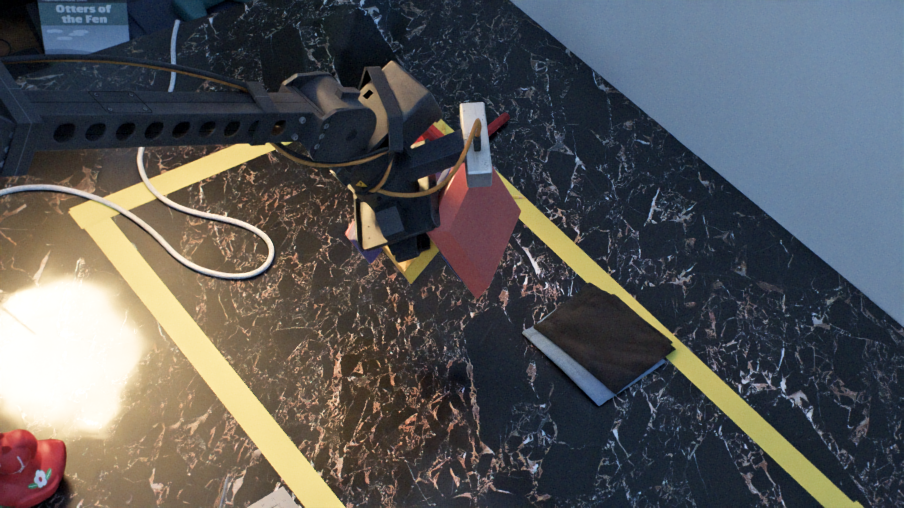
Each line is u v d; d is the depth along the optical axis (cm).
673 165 167.8
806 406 141.6
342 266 145.1
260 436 126.8
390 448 128.4
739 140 162.4
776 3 148.3
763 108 156.8
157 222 145.2
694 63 163.2
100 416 125.4
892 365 148.4
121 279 138.3
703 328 147.6
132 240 142.6
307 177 154.6
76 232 142.1
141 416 126.2
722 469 133.5
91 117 85.7
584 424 134.7
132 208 146.1
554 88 175.3
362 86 115.9
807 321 151.2
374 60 173.1
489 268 126.7
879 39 138.8
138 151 152.2
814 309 152.8
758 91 156.3
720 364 144.0
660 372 141.6
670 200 162.7
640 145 169.6
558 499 127.4
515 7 187.7
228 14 175.0
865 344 150.1
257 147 156.8
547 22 183.8
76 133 85.6
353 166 111.5
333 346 136.6
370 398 132.5
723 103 162.0
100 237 142.1
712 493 131.1
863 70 142.3
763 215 163.6
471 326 141.9
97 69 162.3
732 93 160.0
